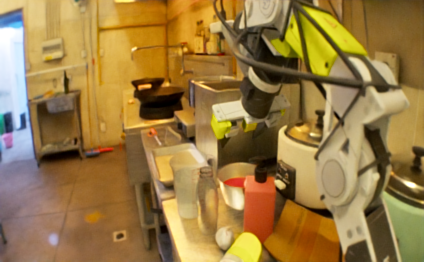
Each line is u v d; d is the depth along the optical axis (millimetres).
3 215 1861
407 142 591
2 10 2571
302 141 674
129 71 3763
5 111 4726
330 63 217
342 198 210
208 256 556
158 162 1054
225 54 1840
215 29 442
